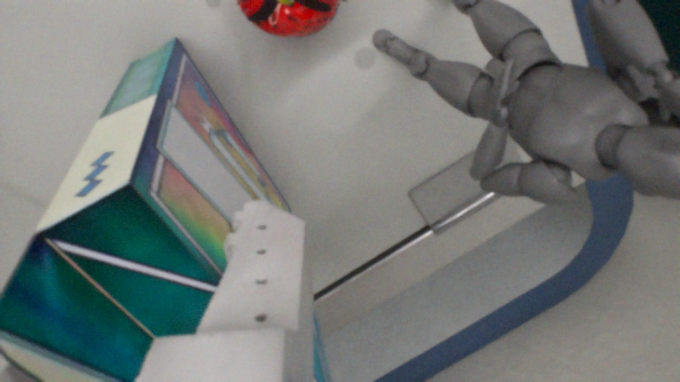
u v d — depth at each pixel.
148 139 0.108
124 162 0.097
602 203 0.307
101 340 0.092
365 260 0.269
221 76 0.201
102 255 0.095
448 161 0.247
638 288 0.329
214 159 0.151
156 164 0.105
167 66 0.153
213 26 0.190
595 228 0.317
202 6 0.185
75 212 0.089
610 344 0.313
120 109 0.135
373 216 0.255
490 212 0.269
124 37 0.185
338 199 0.244
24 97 0.188
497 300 0.343
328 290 0.275
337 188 0.241
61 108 0.193
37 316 0.079
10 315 0.074
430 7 0.205
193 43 0.192
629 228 0.365
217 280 0.105
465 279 0.371
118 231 0.093
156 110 0.122
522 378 0.327
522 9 0.214
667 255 0.335
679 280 0.318
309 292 0.100
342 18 0.199
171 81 0.149
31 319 0.078
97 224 0.091
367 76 0.215
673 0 0.285
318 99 0.215
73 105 0.193
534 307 0.345
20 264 0.082
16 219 0.212
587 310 0.337
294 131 0.220
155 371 0.057
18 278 0.080
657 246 0.343
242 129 0.214
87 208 0.089
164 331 0.108
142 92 0.139
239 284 0.085
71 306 0.088
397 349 0.358
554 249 0.345
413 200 0.255
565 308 0.347
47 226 0.089
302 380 0.074
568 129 0.107
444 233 0.269
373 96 0.220
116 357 0.093
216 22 0.189
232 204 0.145
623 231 0.325
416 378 0.357
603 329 0.322
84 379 0.082
